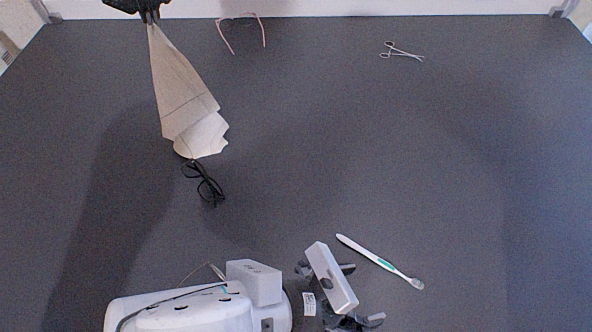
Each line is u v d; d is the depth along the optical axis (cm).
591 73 93.5
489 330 55.3
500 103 87.2
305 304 42.4
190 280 61.5
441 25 109.6
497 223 66.8
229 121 85.7
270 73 96.9
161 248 65.4
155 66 61.0
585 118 83.3
